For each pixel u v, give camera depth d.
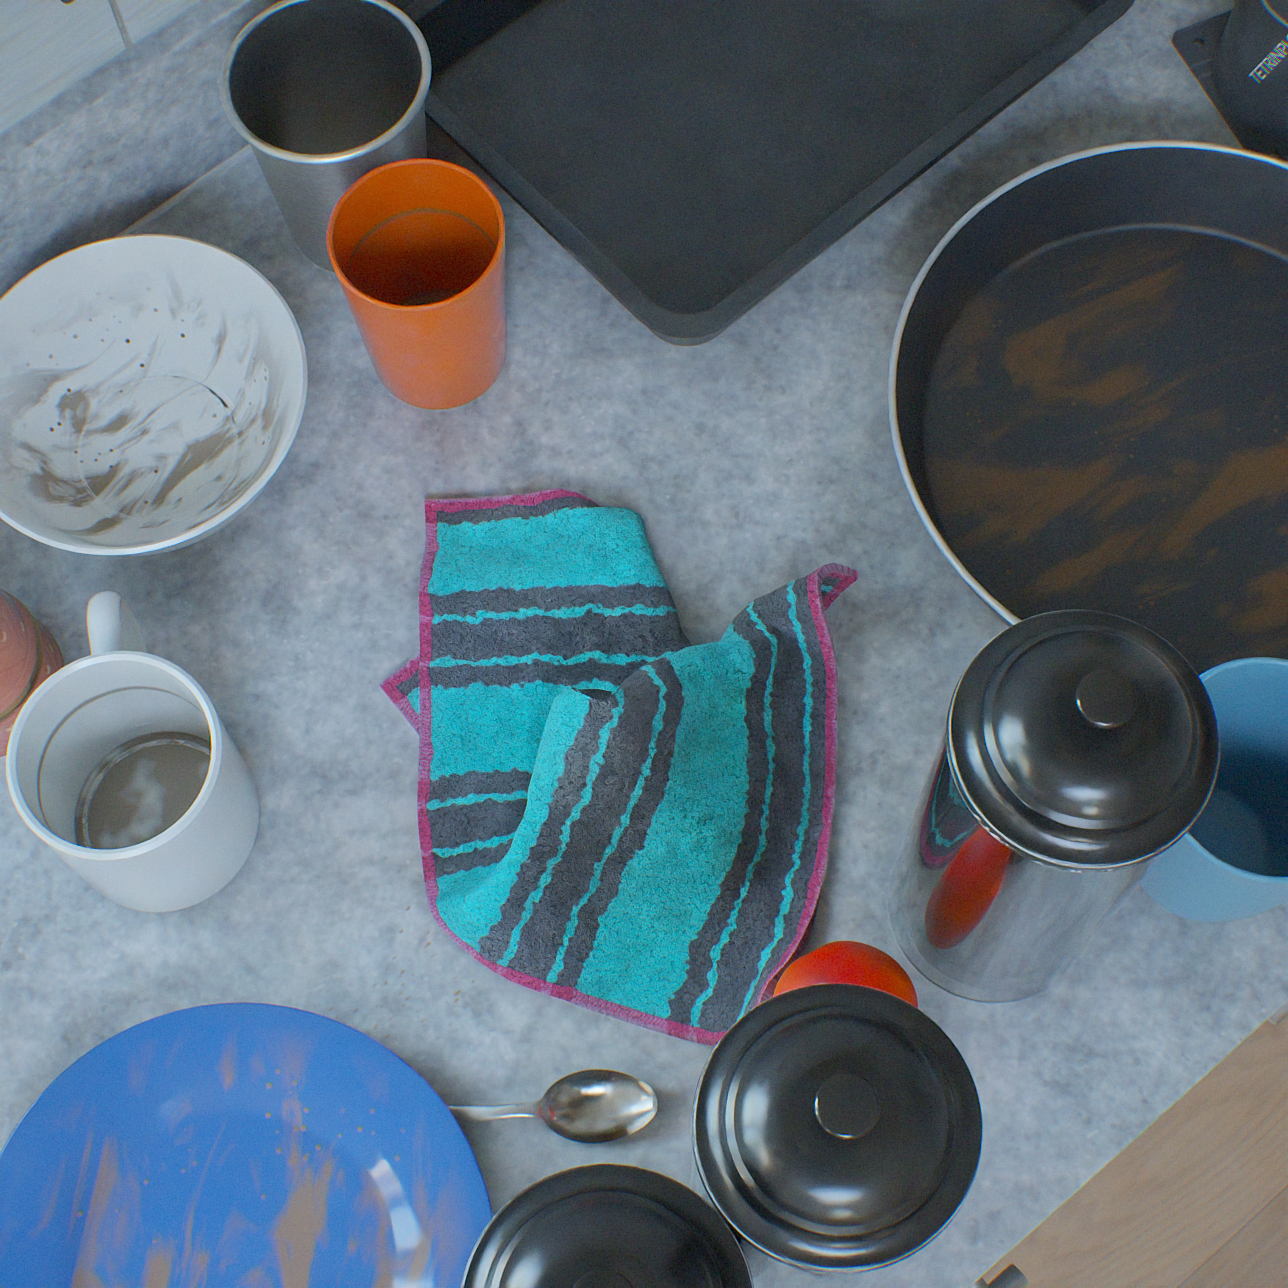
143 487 0.929
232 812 0.825
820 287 0.963
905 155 0.984
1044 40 1.005
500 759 0.877
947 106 0.993
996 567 0.907
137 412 0.942
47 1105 0.818
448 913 0.852
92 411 0.943
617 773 0.827
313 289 0.969
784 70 1.002
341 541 0.925
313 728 0.895
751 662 0.874
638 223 0.974
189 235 0.981
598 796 0.827
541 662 0.893
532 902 0.840
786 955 0.845
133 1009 0.855
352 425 0.944
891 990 0.803
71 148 0.909
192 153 0.971
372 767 0.888
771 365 0.949
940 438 0.929
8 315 0.904
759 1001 0.831
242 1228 0.813
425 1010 0.852
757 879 0.859
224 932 0.865
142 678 0.827
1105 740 0.638
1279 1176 1.702
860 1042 0.610
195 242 0.907
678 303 0.959
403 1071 0.819
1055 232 0.957
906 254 0.968
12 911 0.871
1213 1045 0.838
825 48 1.006
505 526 0.920
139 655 0.808
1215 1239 1.686
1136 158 0.934
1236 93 0.973
